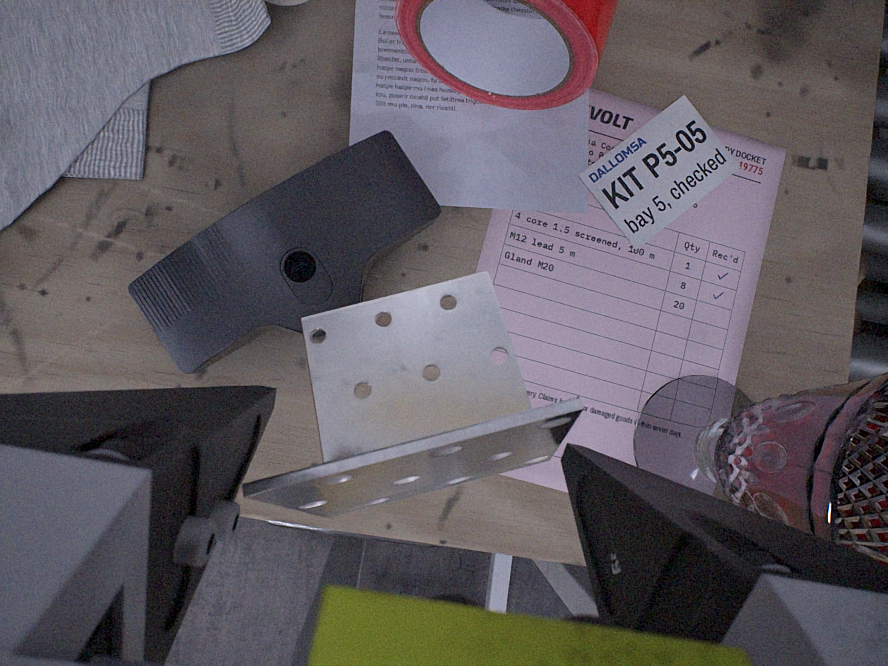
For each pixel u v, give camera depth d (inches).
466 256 11.20
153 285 9.69
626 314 11.37
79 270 10.57
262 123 11.07
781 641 2.25
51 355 10.41
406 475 4.37
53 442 2.39
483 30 11.01
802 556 3.00
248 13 10.78
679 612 2.99
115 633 2.22
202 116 10.98
